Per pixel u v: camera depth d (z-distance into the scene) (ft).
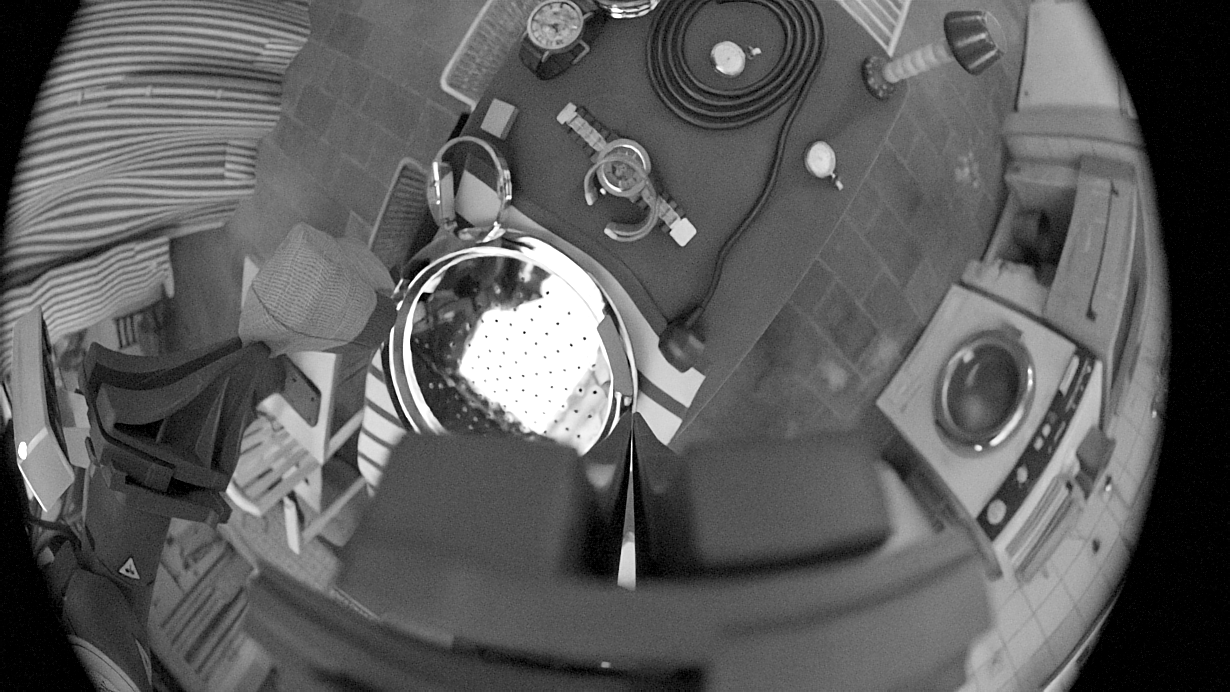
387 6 3.221
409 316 1.173
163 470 0.250
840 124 0.799
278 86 0.898
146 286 0.641
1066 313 1.168
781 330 3.830
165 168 0.577
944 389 2.686
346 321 0.655
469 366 1.178
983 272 2.711
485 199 1.031
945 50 0.382
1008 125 2.075
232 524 3.805
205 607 6.729
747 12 0.746
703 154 0.907
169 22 0.265
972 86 2.224
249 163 0.977
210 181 0.810
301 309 0.529
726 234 0.963
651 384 1.132
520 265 1.062
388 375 1.196
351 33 3.370
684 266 1.010
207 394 0.387
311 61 3.534
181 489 0.323
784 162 0.871
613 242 1.020
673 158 0.924
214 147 0.775
